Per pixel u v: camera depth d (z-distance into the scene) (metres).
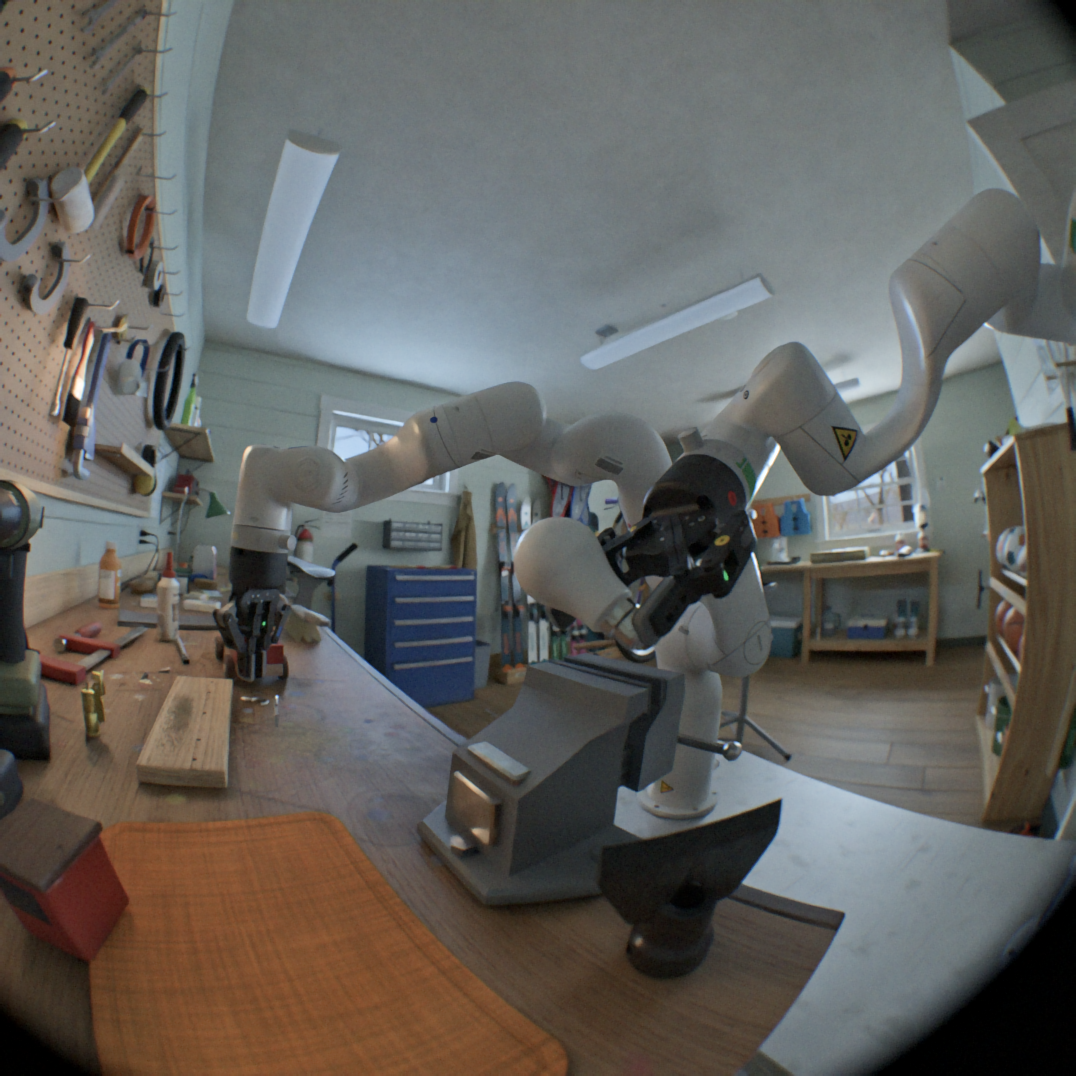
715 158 1.136
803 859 0.243
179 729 0.294
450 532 3.404
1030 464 0.593
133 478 1.194
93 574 0.811
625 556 0.289
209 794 0.229
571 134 1.145
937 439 2.403
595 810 0.218
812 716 1.763
